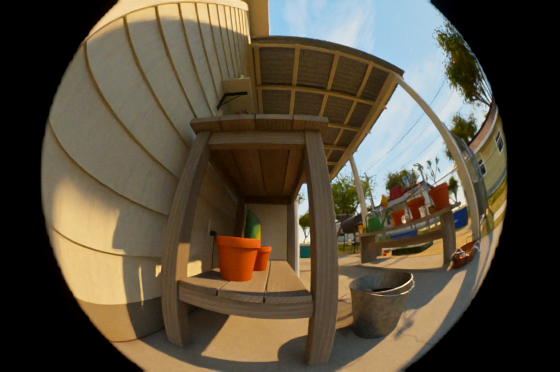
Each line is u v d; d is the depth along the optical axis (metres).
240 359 0.142
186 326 0.190
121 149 0.200
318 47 1.199
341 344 0.184
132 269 0.184
